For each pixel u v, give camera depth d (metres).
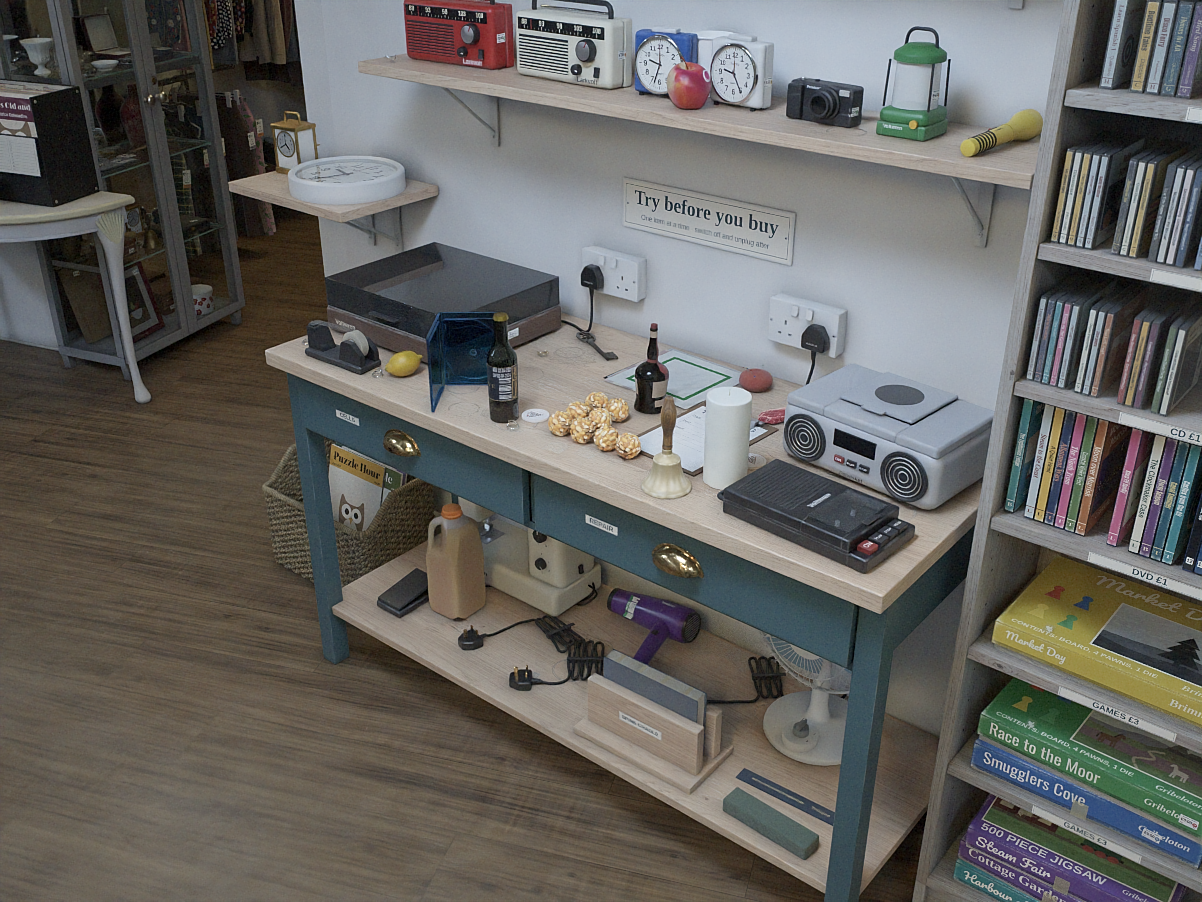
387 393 2.268
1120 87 1.513
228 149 5.329
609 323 2.570
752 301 2.310
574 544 2.099
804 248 2.193
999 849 2.025
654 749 2.287
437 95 2.654
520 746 2.573
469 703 2.699
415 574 2.798
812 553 1.769
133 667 2.813
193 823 2.373
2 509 3.464
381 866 2.276
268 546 3.288
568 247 2.567
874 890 2.226
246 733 2.609
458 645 2.622
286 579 3.144
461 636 2.619
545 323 2.504
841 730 2.337
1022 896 2.034
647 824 2.372
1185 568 1.654
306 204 2.620
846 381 2.031
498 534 2.894
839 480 1.967
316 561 2.707
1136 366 1.583
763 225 2.227
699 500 1.908
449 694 2.727
